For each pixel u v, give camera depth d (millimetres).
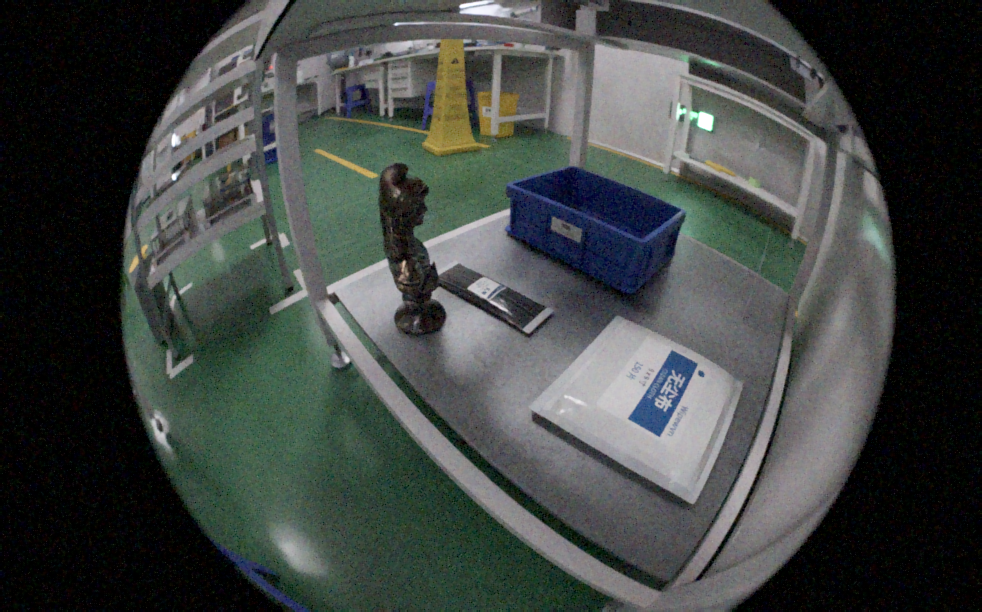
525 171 1895
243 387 665
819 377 399
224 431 542
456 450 427
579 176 927
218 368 690
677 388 445
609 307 654
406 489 550
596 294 684
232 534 311
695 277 751
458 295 665
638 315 638
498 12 2534
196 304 888
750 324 620
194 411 544
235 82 561
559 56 2419
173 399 532
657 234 634
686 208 1662
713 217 1615
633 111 2245
